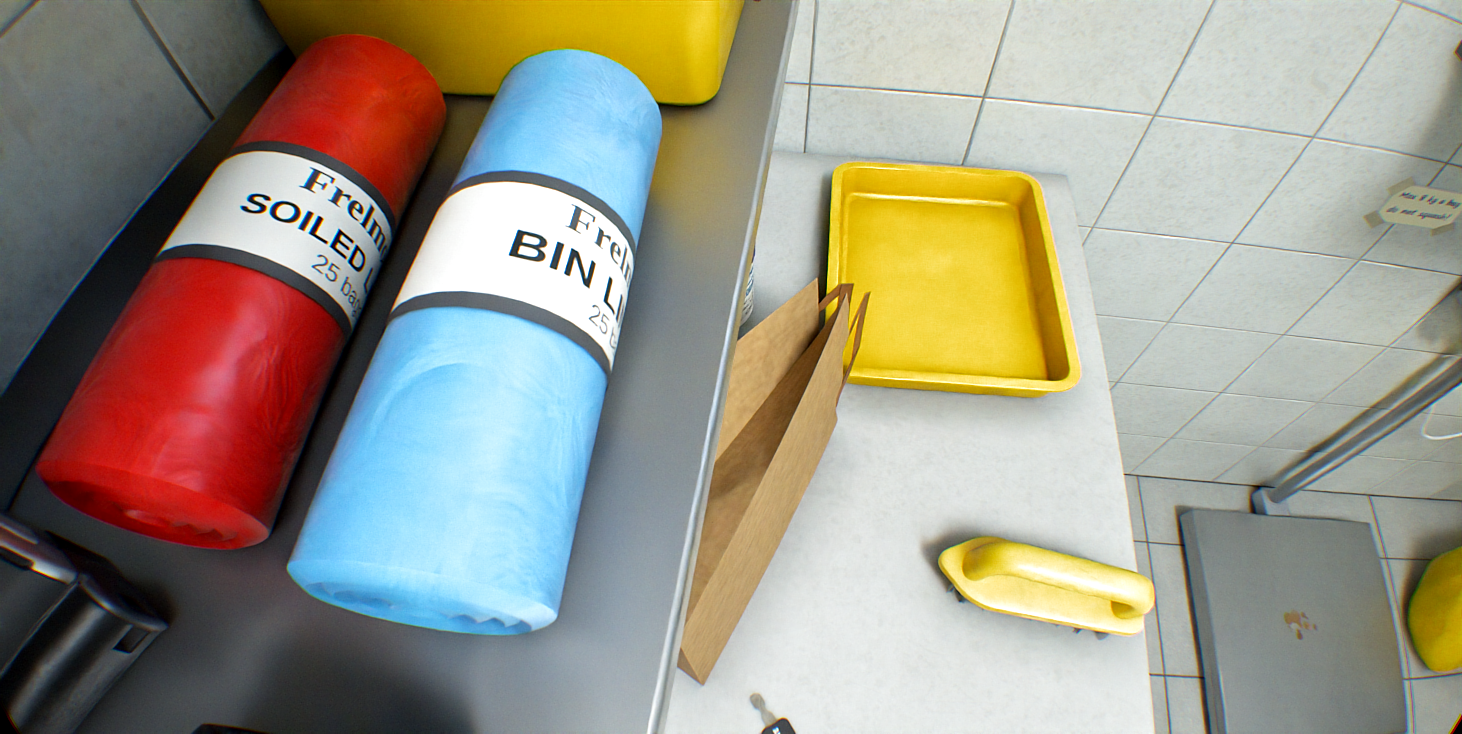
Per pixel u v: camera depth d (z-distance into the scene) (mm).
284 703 193
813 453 572
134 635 189
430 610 182
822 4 723
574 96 251
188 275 203
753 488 396
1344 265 913
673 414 249
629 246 245
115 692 192
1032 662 528
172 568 217
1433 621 1212
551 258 209
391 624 207
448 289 196
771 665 534
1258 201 848
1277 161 791
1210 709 1229
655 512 228
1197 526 1403
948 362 691
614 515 228
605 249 228
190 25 295
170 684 194
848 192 830
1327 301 981
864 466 631
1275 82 704
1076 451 635
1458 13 569
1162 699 1276
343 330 241
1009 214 812
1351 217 839
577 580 215
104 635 175
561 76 257
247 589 213
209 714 190
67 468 165
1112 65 728
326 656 201
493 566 160
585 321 210
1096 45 711
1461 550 1219
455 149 341
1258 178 818
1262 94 720
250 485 193
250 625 206
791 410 431
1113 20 683
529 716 192
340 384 260
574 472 193
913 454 637
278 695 194
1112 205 898
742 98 359
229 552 221
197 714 190
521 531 169
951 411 663
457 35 328
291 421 212
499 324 191
